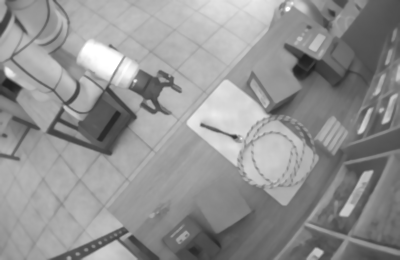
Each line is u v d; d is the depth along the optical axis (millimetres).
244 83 945
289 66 958
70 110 728
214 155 890
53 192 1738
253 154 872
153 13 2064
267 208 842
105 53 655
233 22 2012
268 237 817
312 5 1207
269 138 892
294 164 868
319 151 878
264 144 888
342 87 933
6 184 1757
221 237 825
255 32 1984
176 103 1862
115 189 1737
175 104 1861
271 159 875
